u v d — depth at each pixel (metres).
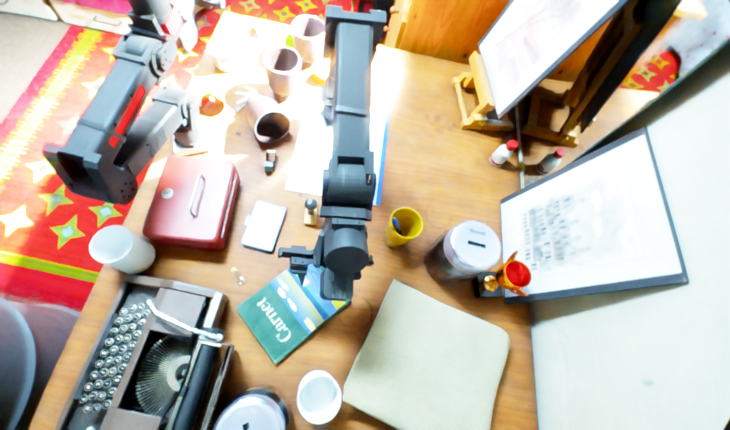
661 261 0.490
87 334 0.630
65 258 1.360
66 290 1.313
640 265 0.515
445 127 0.953
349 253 0.427
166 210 0.675
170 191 0.757
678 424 0.431
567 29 0.670
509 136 0.972
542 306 0.742
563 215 0.674
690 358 0.436
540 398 0.694
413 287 0.752
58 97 1.658
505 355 0.665
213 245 0.684
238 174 0.780
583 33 0.635
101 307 0.652
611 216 0.579
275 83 0.836
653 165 0.536
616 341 0.548
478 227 0.659
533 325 0.760
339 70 0.438
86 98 1.677
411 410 0.595
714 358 0.407
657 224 0.508
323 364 0.663
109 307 0.654
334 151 0.424
